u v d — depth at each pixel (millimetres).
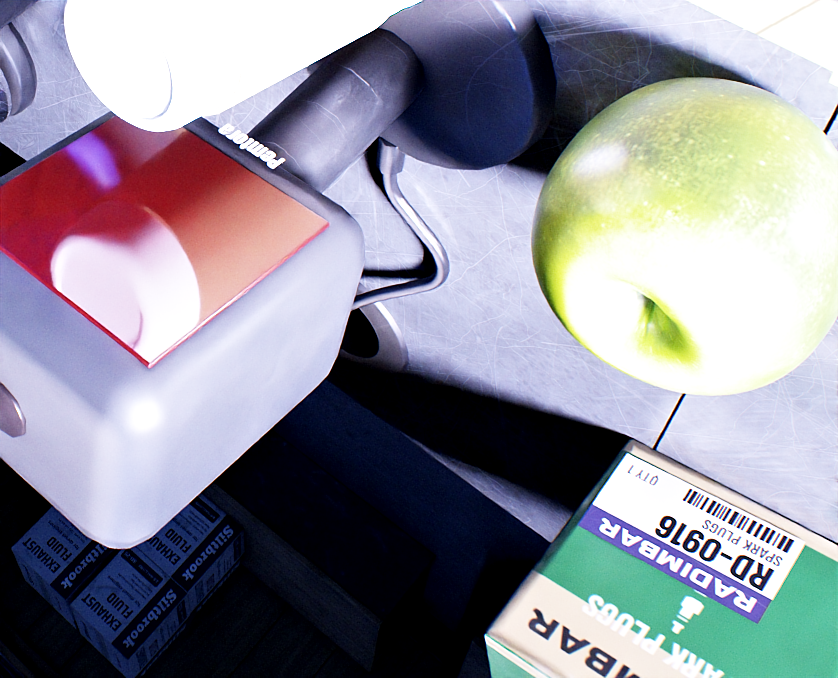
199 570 3409
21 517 3893
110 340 290
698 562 410
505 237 429
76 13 304
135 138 344
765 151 281
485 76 366
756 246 273
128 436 284
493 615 2823
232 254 313
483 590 3205
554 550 427
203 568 3412
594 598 411
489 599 3214
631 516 428
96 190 327
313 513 3384
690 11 312
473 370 501
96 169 333
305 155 357
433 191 442
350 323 575
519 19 351
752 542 410
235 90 302
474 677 2921
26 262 306
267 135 360
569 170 306
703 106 294
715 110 291
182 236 316
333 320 335
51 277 303
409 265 485
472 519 2985
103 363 287
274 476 3460
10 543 3844
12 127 693
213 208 325
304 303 315
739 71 313
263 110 490
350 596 3229
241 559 3625
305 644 3572
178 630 3504
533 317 447
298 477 3452
